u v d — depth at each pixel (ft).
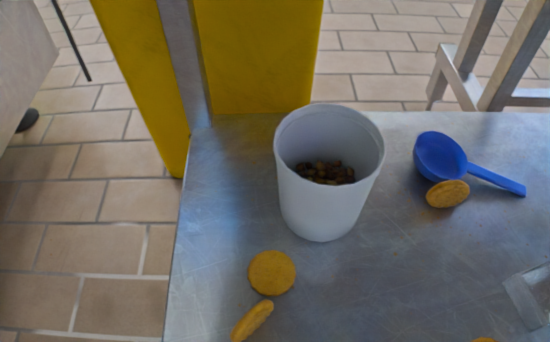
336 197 1.082
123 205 2.666
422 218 1.404
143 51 1.806
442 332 1.135
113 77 3.622
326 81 3.432
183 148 2.483
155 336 2.089
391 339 1.135
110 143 3.054
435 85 2.638
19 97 2.503
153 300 2.227
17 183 2.832
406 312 1.186
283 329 1.175
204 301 1.241
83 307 2.198
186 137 2.387
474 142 1.635
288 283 1.244
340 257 1.323
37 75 2.722
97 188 2.770
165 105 2.138
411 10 4.270
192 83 1.519
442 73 2.542
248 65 1.901
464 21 4.125
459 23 4.093
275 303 1.230
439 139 1.557
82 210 2.650
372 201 1.462
